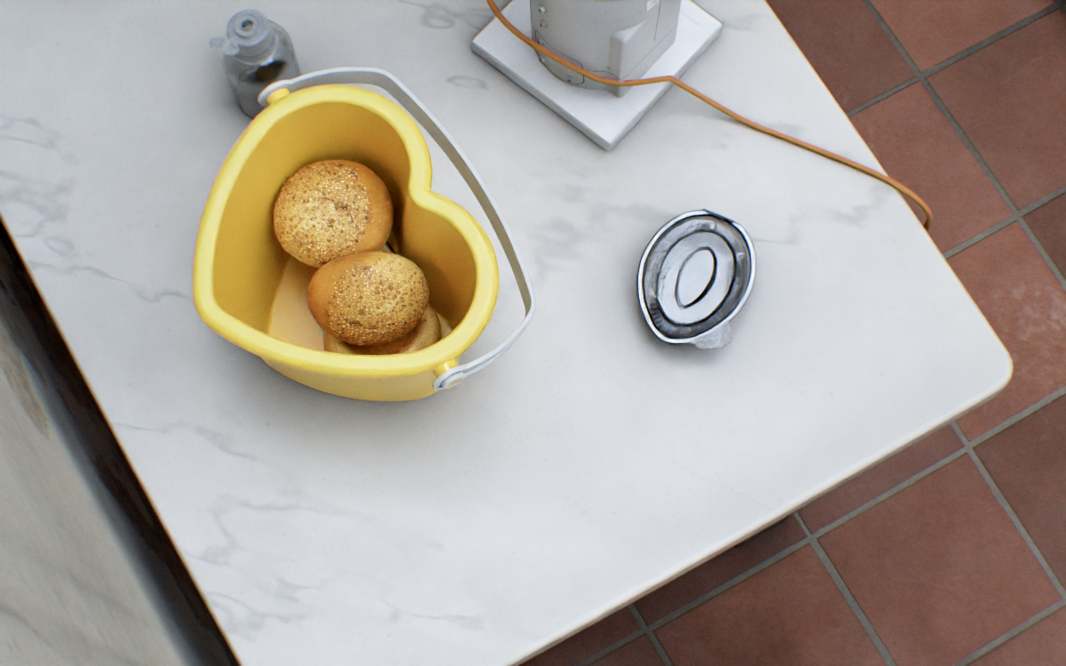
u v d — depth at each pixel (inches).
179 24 53.49
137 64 53.13
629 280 51.23
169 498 49.52
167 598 52.59
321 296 47.42
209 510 49.43
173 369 50.54
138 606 45.60
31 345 54.36
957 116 84.89
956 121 84.81
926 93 85.21
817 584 78.79
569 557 49.07
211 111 52.70
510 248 46.01
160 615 48.84
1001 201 83.70
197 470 49.74
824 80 85.39
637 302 51.06
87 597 38.57
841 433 50.00
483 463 49.79
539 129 52.51
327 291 47.26
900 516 79.61
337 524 49.32
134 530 54.10
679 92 52.82
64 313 51.00
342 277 47.08
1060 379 81.32
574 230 51.65
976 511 79.65
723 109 52.16
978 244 83.11
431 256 47.67
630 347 50.69
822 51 85.81
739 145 52.36
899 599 78.59
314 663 48.27
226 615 48.63
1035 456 80.33
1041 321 82.08
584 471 49.72
